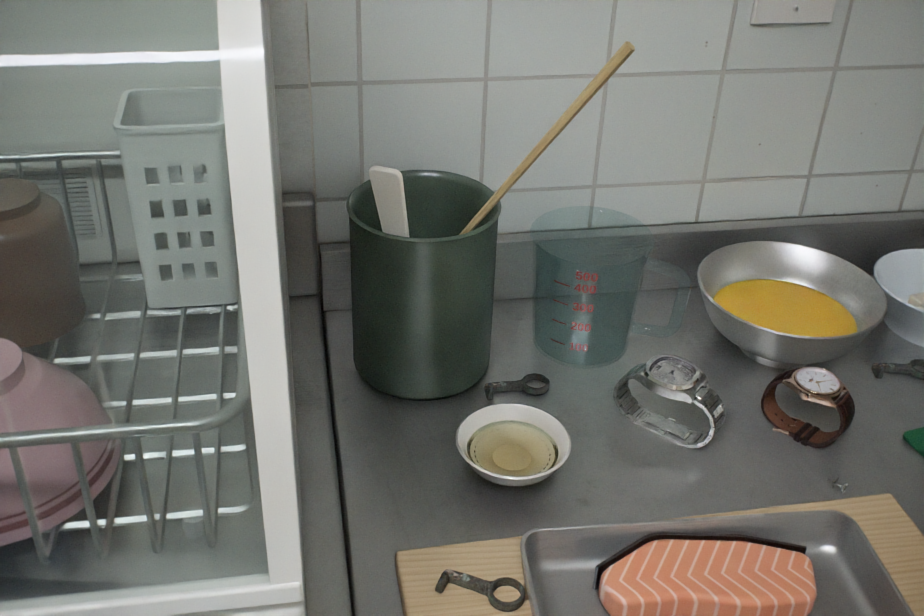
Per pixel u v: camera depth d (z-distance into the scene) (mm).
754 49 830
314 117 798
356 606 611
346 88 789
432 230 810
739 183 898
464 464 719
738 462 731
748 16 813
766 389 753
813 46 838
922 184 932
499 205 741
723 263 873
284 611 461
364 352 773
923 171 925
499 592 602
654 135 858
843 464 733
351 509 678
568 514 681
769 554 601
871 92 871
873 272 958
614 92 830
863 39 842
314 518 643
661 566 590
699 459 732
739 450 742
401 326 737
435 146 829
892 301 855
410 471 711
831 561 627
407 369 757
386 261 712
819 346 769
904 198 938
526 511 682
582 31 797
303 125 796
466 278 725
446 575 600
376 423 754
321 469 681
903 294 919
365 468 712
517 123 830
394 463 718
